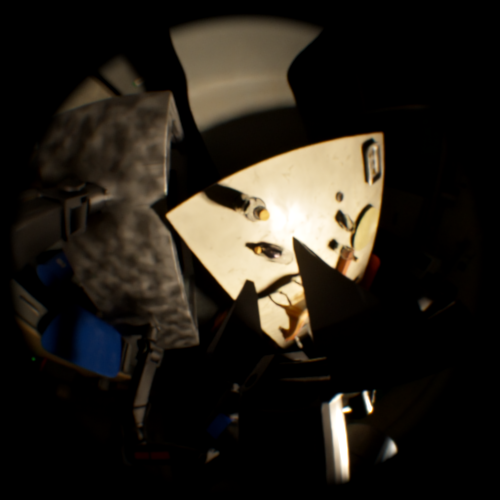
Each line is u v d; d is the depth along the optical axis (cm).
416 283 99.6
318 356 167.6
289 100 33.4
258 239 30.3
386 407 66.3
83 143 10.2
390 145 60.3
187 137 60.5
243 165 44.3
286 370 5.8
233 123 35.4
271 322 54.5
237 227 27.1
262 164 21.8
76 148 9.8
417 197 62.7
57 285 45.5
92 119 8.6
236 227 27.0
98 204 15.9
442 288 71.1
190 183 76.9
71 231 9.8
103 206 17.9
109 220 20.4
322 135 82.2
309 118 71.7
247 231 28.3
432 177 41.0
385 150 67.5
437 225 71.2
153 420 68.1
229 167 43.1
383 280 169.2
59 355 17.9
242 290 12.4
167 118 15.4
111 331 54.5
